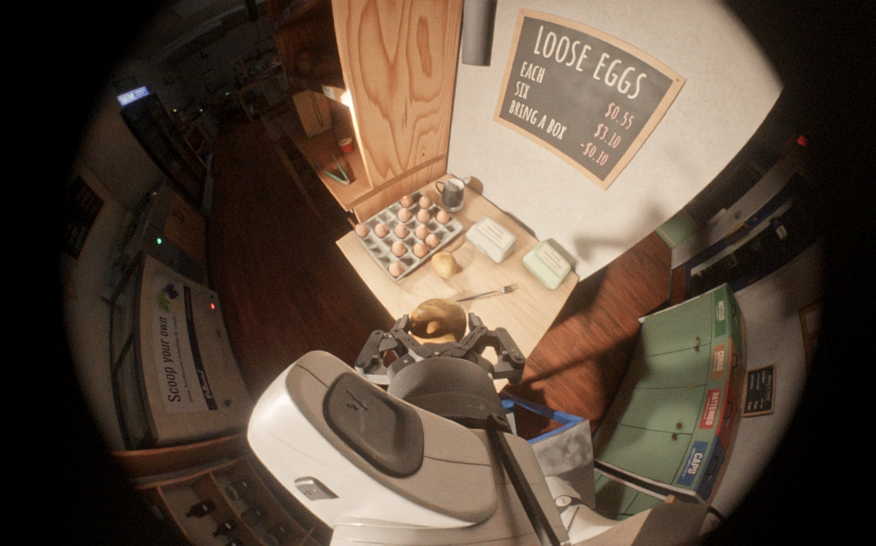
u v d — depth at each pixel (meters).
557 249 0.680
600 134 0.330
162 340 0.407
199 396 0.470
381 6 0.212
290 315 1.235
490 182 0.735
